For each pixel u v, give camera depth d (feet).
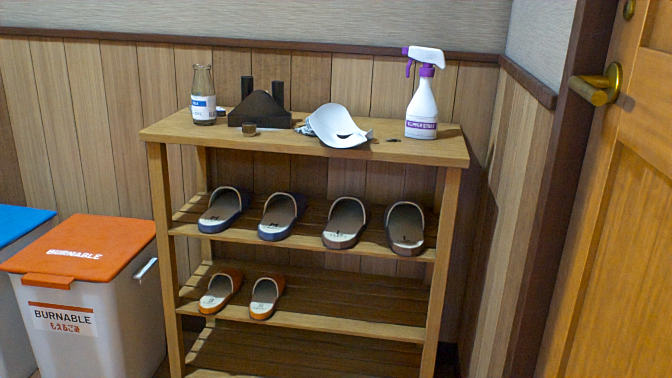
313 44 4.294
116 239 4.440
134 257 4.273
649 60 1.821
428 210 4.665
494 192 3.934
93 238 4.438
